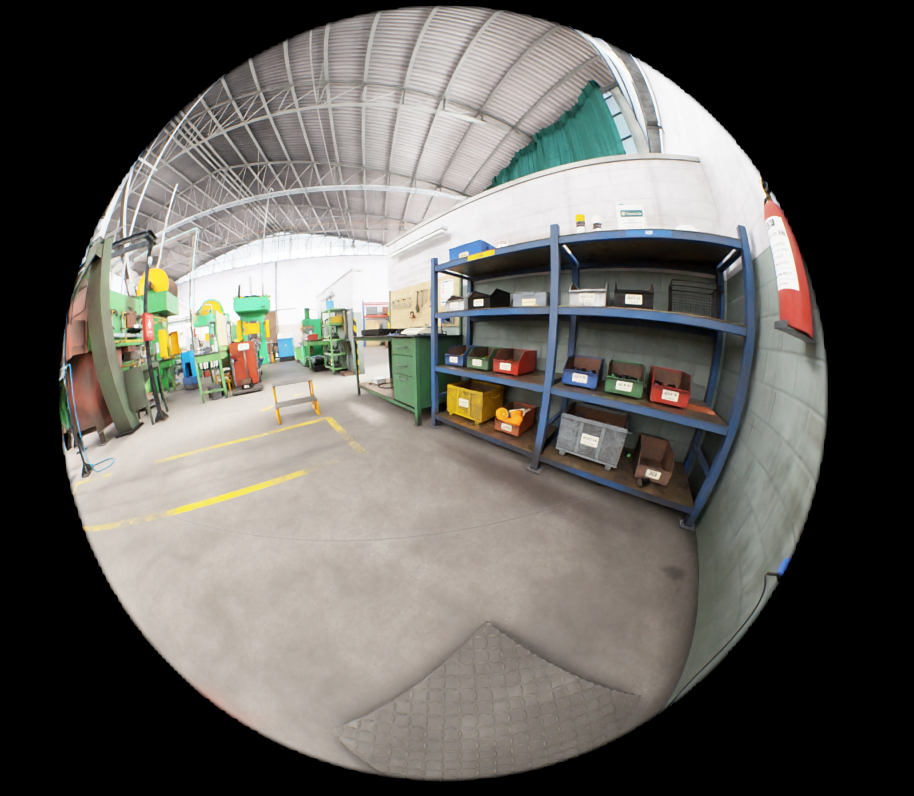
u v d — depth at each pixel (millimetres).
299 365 6844
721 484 550
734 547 266
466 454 1659
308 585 610
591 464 1209
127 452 903
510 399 2098
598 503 1041
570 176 1164
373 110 3687
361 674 331
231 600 419
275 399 2204
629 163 798
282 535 818
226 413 2308
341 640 433
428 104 3528
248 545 702
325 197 8997
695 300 837
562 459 1296
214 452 1391
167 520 592
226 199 6578
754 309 347
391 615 554
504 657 370
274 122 3062
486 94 2913
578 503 1069
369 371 5312
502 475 1388
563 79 1602
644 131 1439
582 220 972
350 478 1331
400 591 652
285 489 1146
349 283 4444
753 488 290
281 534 822
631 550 694
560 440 1341
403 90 2825
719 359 761
